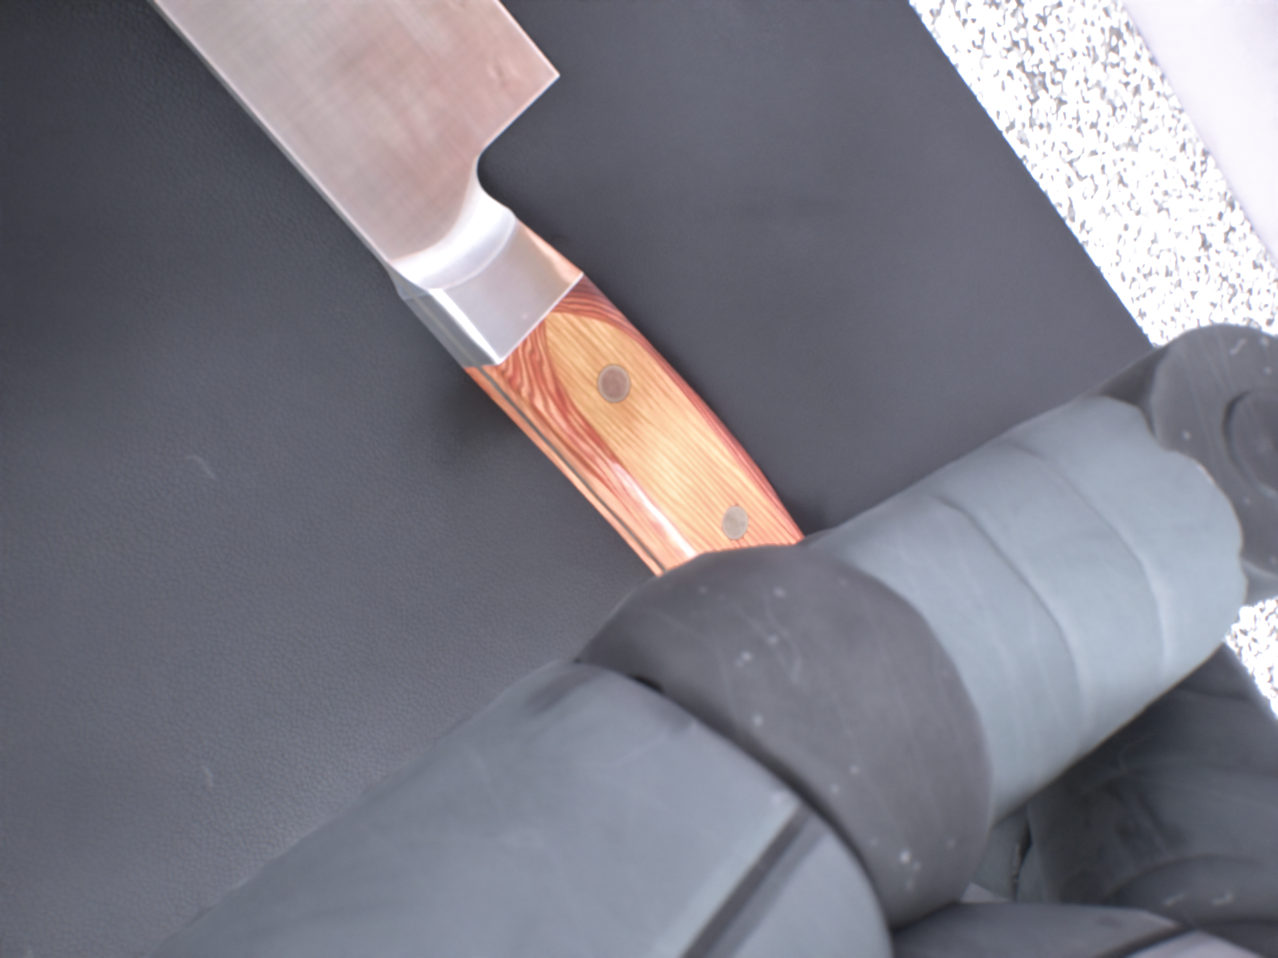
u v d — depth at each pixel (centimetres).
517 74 17.1
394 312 17.3
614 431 17.6
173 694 15.9
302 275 16.5
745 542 19.3
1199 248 30.3
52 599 15.0
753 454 21.6
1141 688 5.8
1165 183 29.2
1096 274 27.2
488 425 18.4
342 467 17.0
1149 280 29.1
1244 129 29.5
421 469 17.8
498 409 18.4
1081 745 5.7
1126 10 28.2
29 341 14.6
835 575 5.2
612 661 5.2
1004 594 5.3
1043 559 5.5
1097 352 27.5
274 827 16.9
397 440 17.5
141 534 15.5
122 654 15.5
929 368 24.1
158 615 15.7
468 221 16.7
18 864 15.0
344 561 17.2
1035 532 5.6
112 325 15.1
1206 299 30.7
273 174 16.1
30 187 14.4
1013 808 5.5
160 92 15.2
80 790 15.3
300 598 16.8
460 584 18.3
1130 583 5.6
